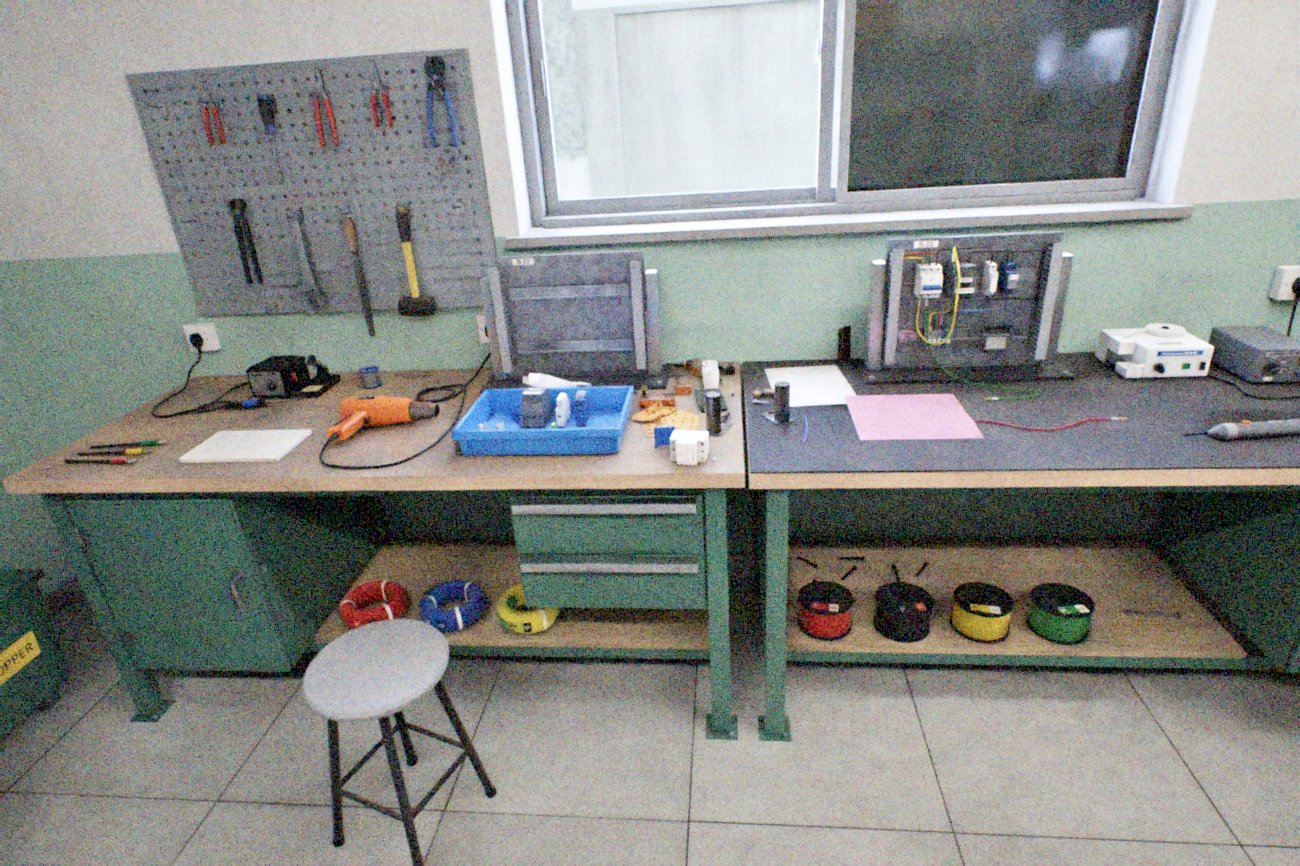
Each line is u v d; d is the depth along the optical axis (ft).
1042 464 5.202
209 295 7.859
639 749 6.502
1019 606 6.962
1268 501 5.969
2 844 6.030
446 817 6.000
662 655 6.878
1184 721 6.411
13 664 6.952
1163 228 6.751
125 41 6.955
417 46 6.730
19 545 8.416
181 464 6.114
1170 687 6.769
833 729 6.570
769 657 6.192
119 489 5.967
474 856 5.672
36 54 7.082
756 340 7.551
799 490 5.543
